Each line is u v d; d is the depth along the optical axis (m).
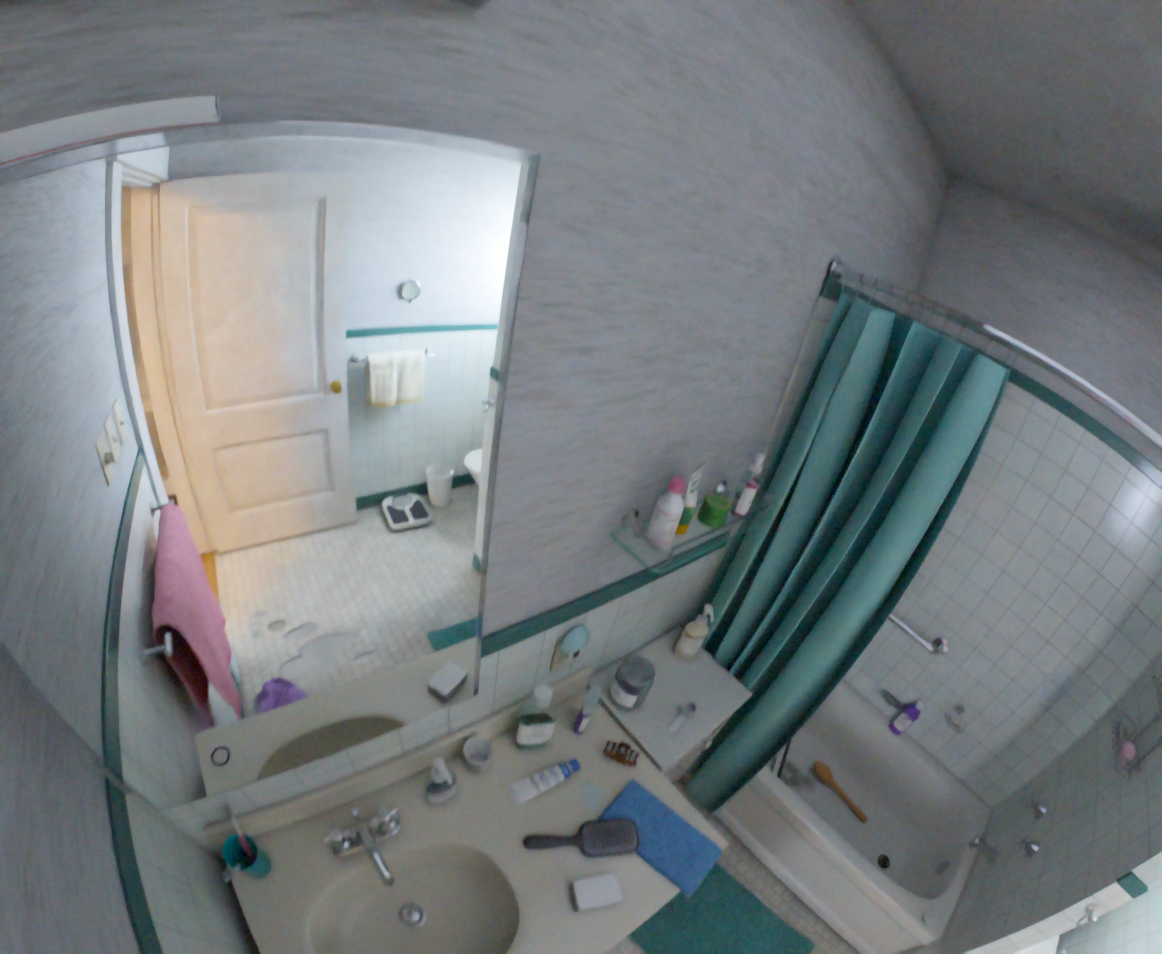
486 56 0.302
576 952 0.618
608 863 0.783
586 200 0.458
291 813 0.689
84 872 0.220
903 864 1.319
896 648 1.619
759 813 1.454
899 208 0.915
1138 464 0.747
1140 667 0.744
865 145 0.688
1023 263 0.941
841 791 1.633
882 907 1.012
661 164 0.481
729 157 0.530
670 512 0.764
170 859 0.440
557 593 0.864
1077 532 0.975
